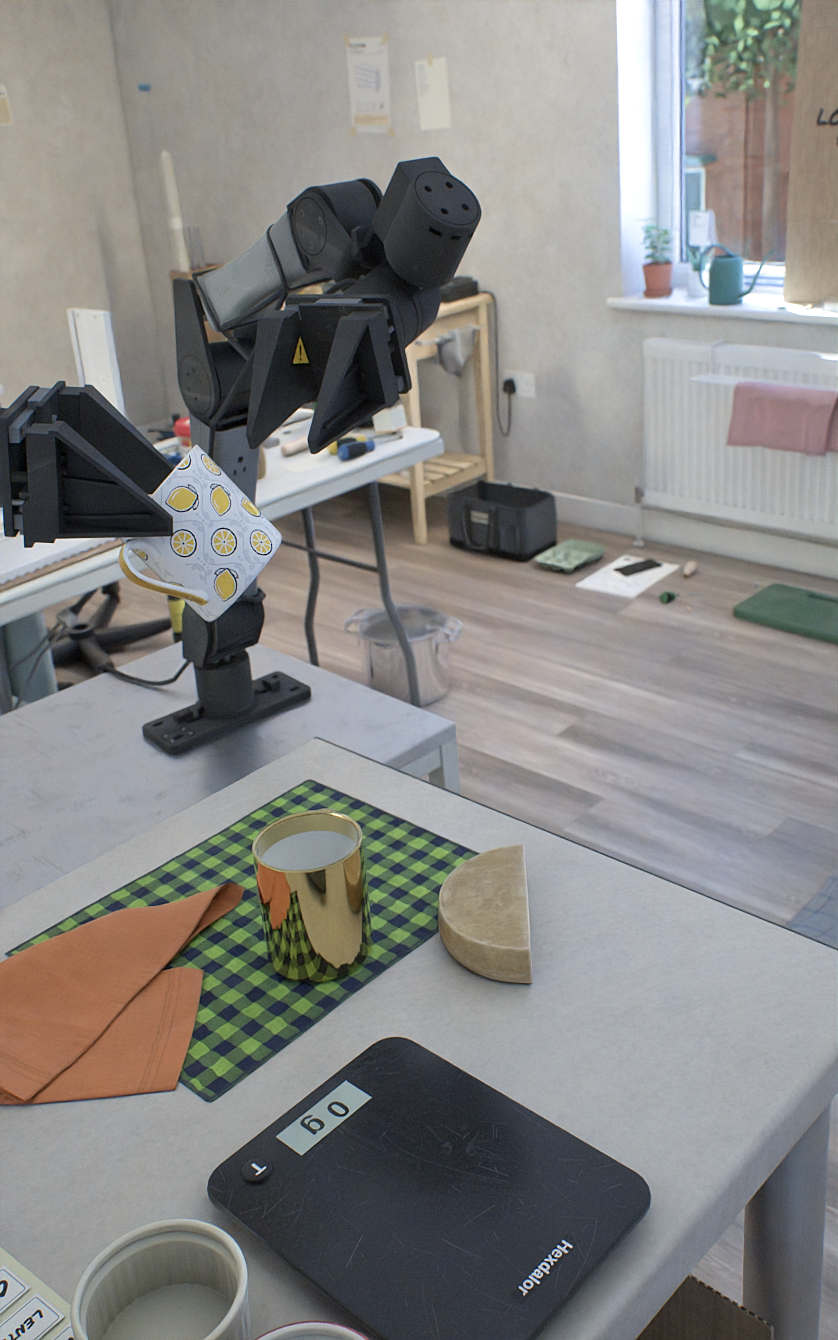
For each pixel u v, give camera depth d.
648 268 4.253
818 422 3.722
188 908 1.035
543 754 3.239
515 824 1.140
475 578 4.355
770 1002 0.906
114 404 2.526
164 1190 0.797
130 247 5.991
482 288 4.728
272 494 2.701
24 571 2.356
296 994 0.954
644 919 1.002
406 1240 0.725
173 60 5.491
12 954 1.026
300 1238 0.732
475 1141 0.787
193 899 1.046
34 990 0.968
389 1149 0.787
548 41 4.216
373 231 1.052
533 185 4.433
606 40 4.072
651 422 4.288
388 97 4.748
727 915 0.998
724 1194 0.771
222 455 1.310
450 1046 0.892
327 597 4.309
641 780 3.087
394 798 1.196
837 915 2.515
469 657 3.792
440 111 4.605
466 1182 0.759
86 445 0.843
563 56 4.195
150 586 0.868
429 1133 0.796
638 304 4.253
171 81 5.542
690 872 2.734
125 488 0.849
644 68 4.169
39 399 0.885
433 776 1.467
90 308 5.903
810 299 3.975
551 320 4.560
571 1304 0.702
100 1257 0.693
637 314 4.310
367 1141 0.794
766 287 4.182
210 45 5.307
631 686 3.538
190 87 5.471
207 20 5.274
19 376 5.715
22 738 1.501
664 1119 0.816
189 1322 0.701
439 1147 0.785
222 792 1.232
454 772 1.466
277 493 2.705
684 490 4.283
